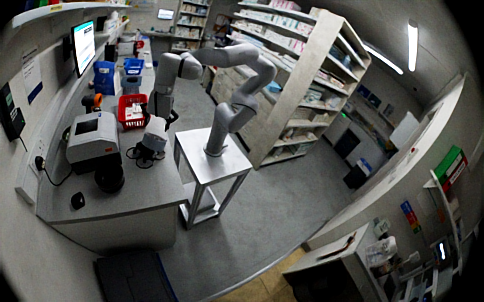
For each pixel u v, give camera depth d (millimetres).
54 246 287
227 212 1600
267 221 1659
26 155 225
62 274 247
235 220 1562
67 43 435
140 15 2630
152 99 530
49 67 339
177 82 3243
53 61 360
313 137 2390
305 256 1364
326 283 894
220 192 1744
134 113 820
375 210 874
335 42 1289
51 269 197
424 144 622
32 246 152
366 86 2832
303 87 1350
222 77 2592
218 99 2802
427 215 462
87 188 463
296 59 1687
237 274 1175
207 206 1315
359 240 761
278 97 1763
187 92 3046
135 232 649
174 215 685
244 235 1472
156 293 595
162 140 712
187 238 1285
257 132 2041
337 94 1993
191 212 1063
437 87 631
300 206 1943
